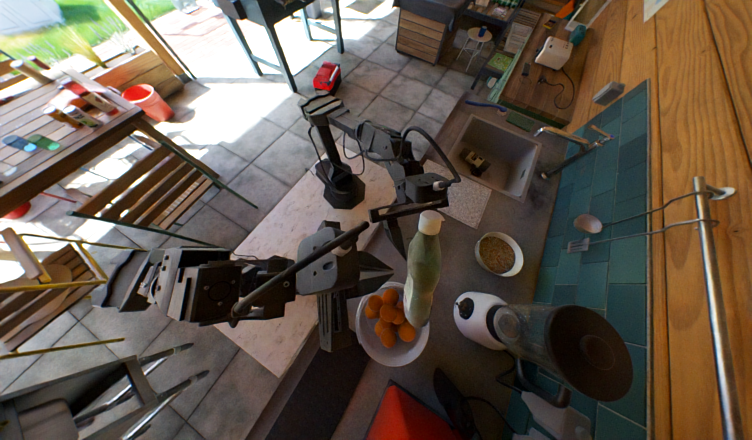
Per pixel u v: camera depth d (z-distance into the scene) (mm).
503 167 1134
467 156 1089
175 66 2185
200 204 1731
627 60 929
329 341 177
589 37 1482
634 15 1090
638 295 429
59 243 1542
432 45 2498
